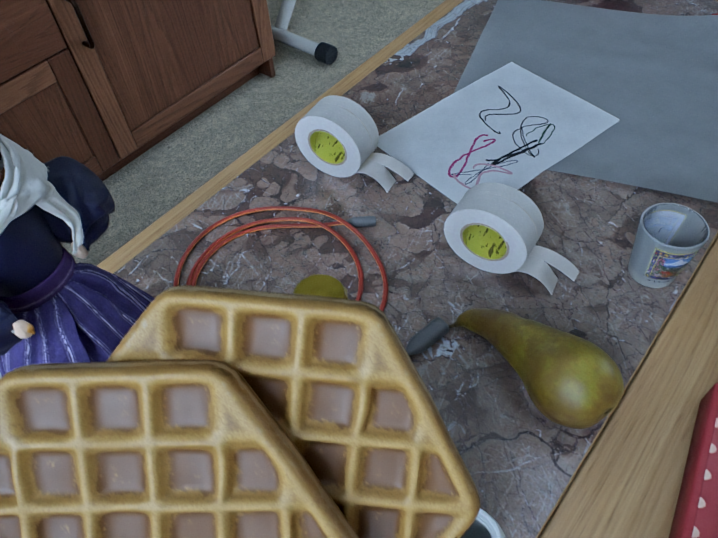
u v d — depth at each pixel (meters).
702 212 0.570
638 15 0.778
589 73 0.708
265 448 0.253
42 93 1.405
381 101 0.693
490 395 0.465
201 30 1.674
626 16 0.778
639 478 0.424
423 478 0.275
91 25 1.420
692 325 0.497
